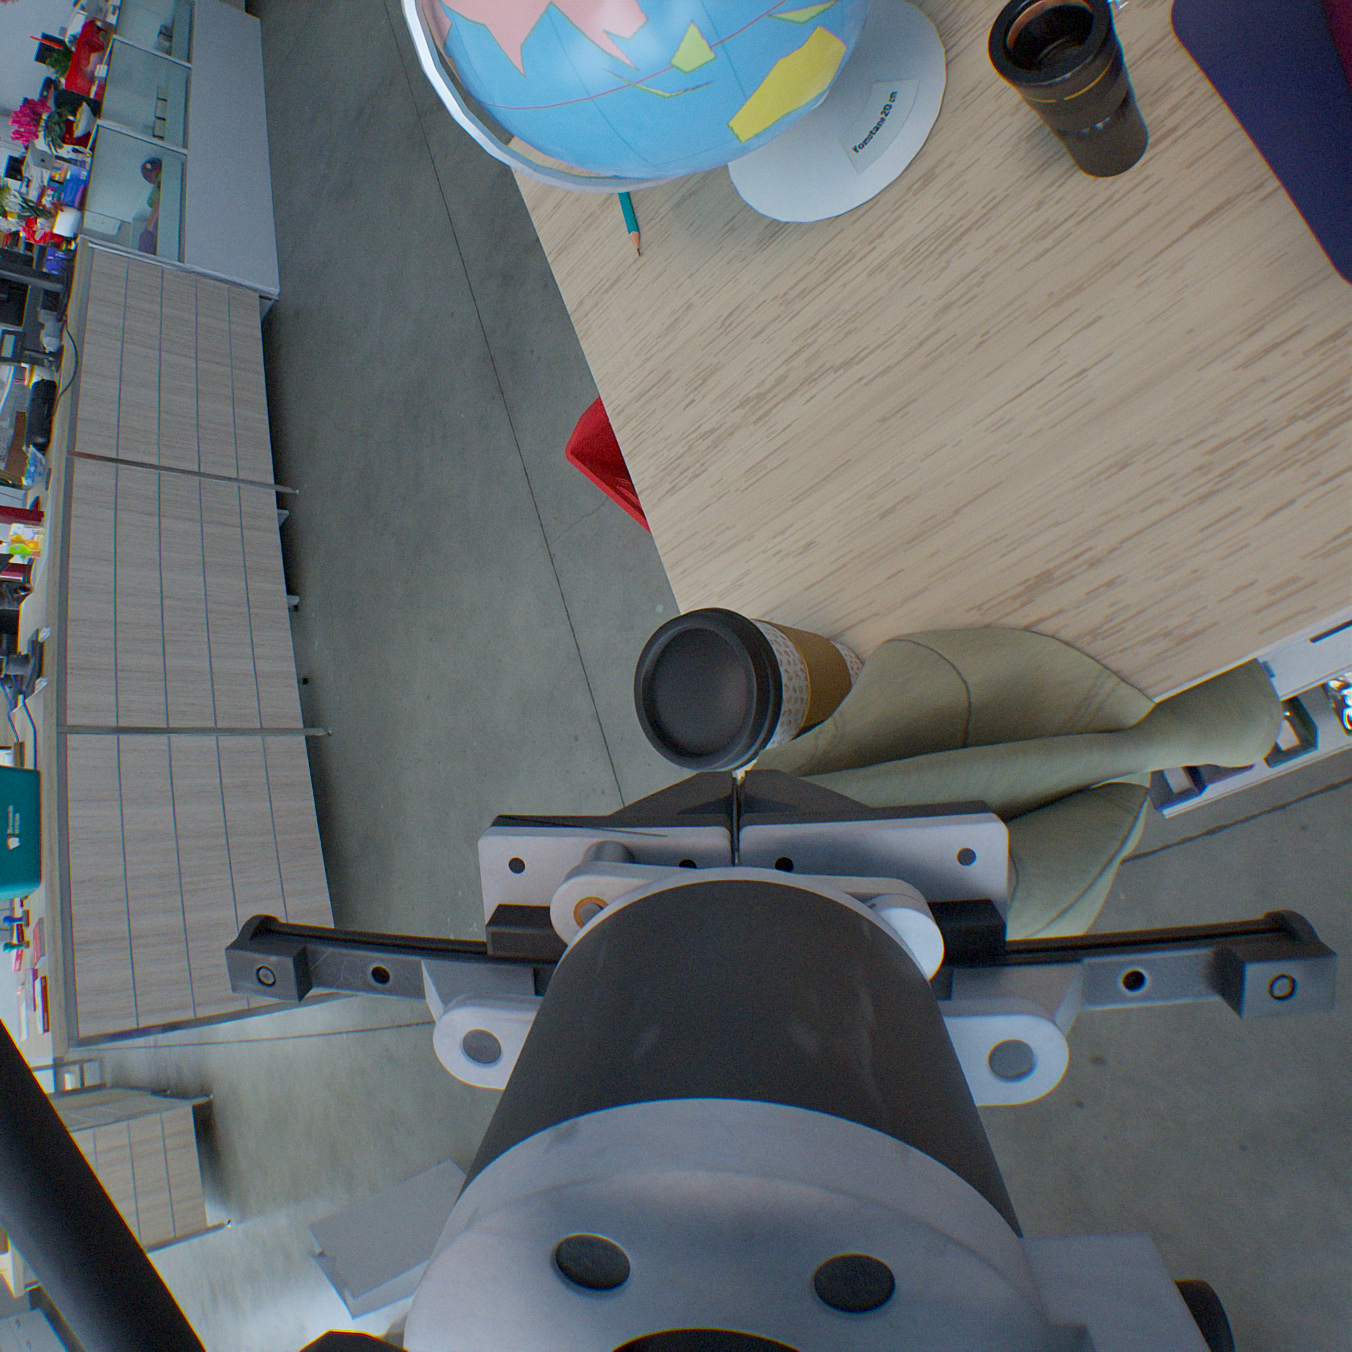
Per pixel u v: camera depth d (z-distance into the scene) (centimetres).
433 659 230.0
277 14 484.3
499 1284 5.4
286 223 386.9
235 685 259.0
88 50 425.4
